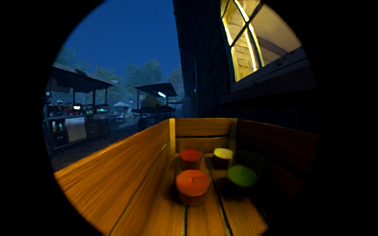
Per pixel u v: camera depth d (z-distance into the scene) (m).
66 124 0.847
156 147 0.163
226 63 0.523
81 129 1.250
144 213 0.073
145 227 0.060
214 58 0.707
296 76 0.075
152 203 0.105
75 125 1.083
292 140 0.075
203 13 0.671
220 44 0.513
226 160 0.206
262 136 0.157
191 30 1.280
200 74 1.598
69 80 0.824
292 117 0.117
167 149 0.262
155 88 3.494
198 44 1.347
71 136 0.951
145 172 0.106
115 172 0.052
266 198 0.079
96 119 1.749
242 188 0.102
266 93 0.182
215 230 0.056
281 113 0.156
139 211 0.065
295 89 0.085
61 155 0.610
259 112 0.258
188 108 6.440
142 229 0.052
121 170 0.060
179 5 0.611
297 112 0.103
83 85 1.617
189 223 0.074
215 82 0.787
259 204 0.075
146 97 3.243
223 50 0.504
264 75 0.226
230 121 0.306
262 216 0.052
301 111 0.090
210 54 0.817
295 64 0.087
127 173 0.067
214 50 0.667
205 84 1.214
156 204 0.110
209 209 0.098
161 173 0.181
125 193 0.055
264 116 0.231
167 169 0.229
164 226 0.067
